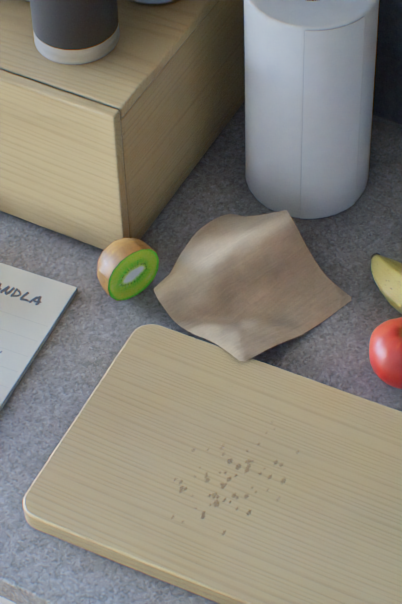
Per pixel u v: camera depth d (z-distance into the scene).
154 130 1.532
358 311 1.540
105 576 1.366
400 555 1.352
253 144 1.583
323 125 1.524
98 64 1.489
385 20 1.607
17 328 1.526
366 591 1.331
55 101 1.466
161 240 1.600
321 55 1.463
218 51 1.602
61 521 1.379
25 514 1.393
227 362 1.482
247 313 1.538
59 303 1.544
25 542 1.388
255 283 1.539
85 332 1.530
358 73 1.498
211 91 1.621
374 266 1.543
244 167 1.660
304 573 1.343
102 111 1.450
